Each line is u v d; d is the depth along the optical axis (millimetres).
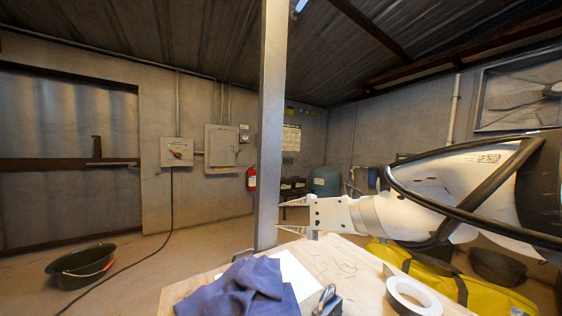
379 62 1821
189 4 1074
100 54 1371
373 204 212
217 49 1466
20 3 1002
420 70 1677
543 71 1213
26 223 1355
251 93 2129
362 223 214
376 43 1552
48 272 961
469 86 1490
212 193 1986
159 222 1719
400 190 141
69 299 970
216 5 1092
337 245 563
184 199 1826
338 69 1879
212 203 1998
